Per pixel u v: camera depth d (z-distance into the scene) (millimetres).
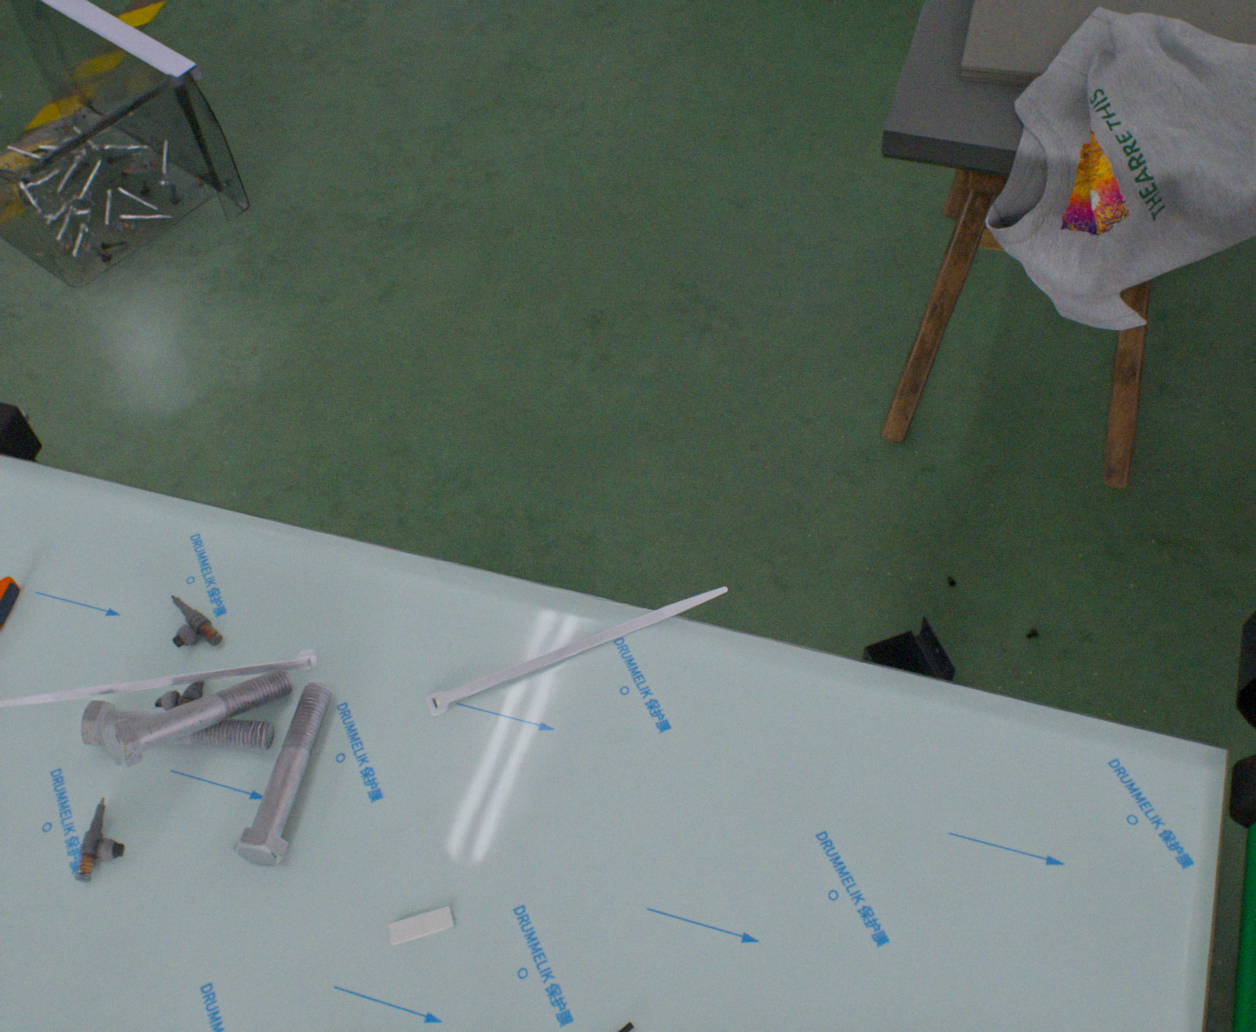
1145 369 2228
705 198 2514
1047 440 2159
